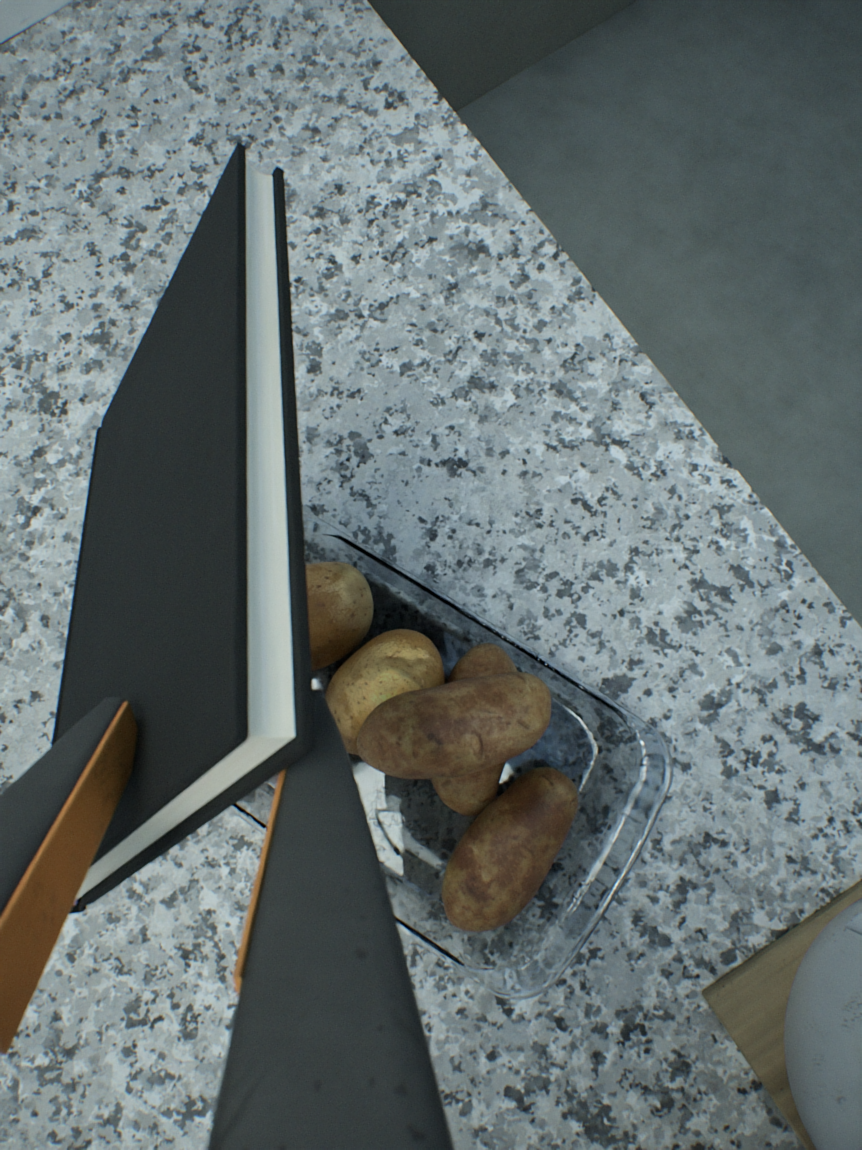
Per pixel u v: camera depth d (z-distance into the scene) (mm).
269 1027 100
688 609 484
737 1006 435
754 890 453
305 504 513
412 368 525
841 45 1500
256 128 566
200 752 138
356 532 507
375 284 538
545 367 519
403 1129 88
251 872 474
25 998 122
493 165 548
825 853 454
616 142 1496
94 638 233
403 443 516
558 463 506
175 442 208
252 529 159
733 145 1479
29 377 543
